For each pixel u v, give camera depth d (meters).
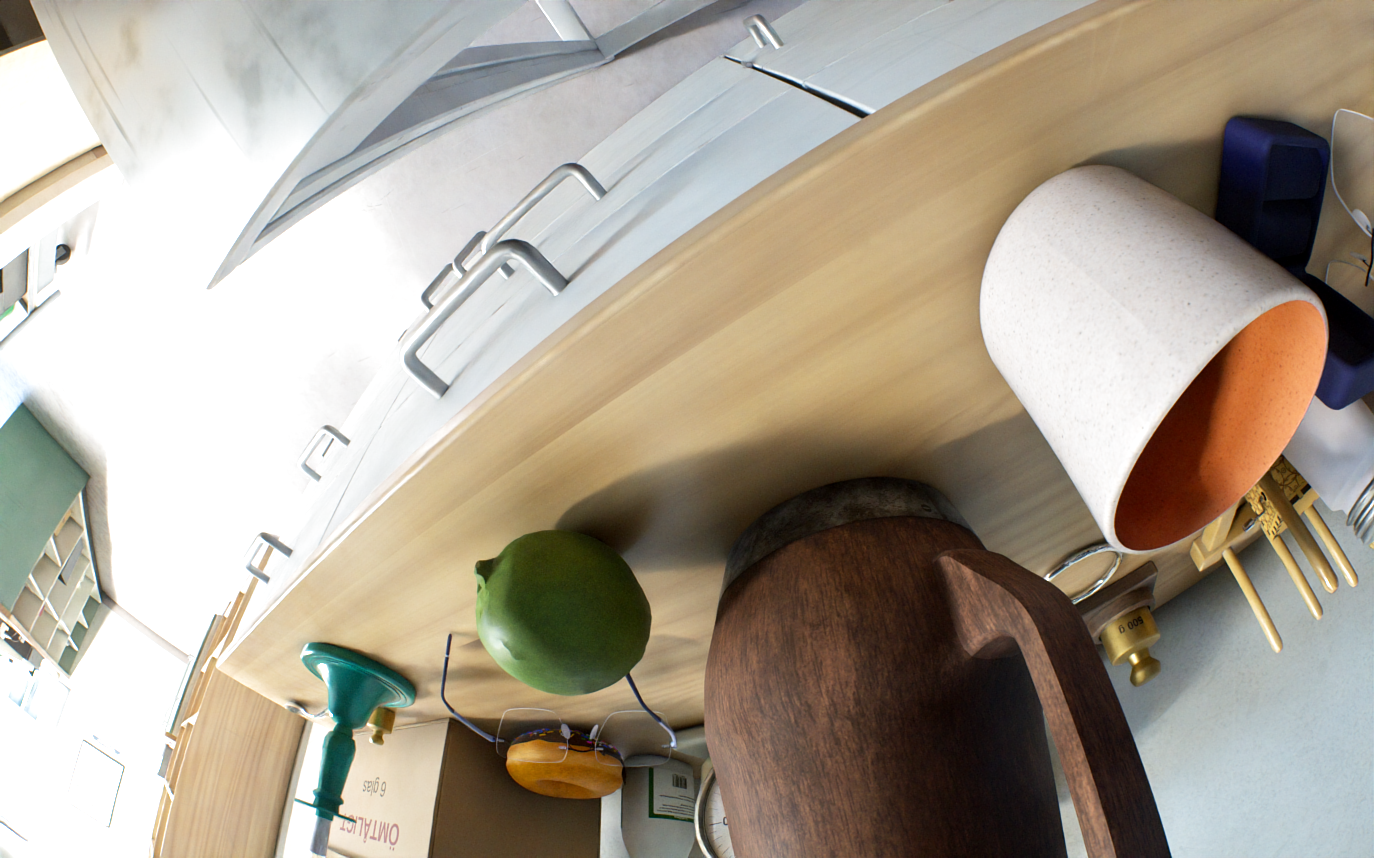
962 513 0.213
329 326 1.066
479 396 0.178
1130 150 0.109
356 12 0.072
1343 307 0.087
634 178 0.315
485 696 0.340
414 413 0.297
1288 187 0.086
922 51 0.163
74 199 0.526
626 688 0.320
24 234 0.394
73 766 1.325
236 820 0.912
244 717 1.160
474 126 0.821
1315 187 0.083
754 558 0.187
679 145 0.301
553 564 0.173
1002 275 0.122
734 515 0.205
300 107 0.083
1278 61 0.073
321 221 0.897
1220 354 0.106
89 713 1.723
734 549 0.210
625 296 0.146
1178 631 0.310
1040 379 0.110
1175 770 0.242
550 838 0.384
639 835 0.373
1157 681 0.300
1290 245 0.099
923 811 0.102
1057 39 0.093
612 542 0.214
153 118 0.071
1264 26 0.067
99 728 1.744
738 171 0.185
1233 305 0.059
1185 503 0.107
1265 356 0.086
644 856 0.364
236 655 0.350
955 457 0.189
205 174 0.087
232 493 1.455
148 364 1.062
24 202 0.367
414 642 0.283
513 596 0.163
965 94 0.106
